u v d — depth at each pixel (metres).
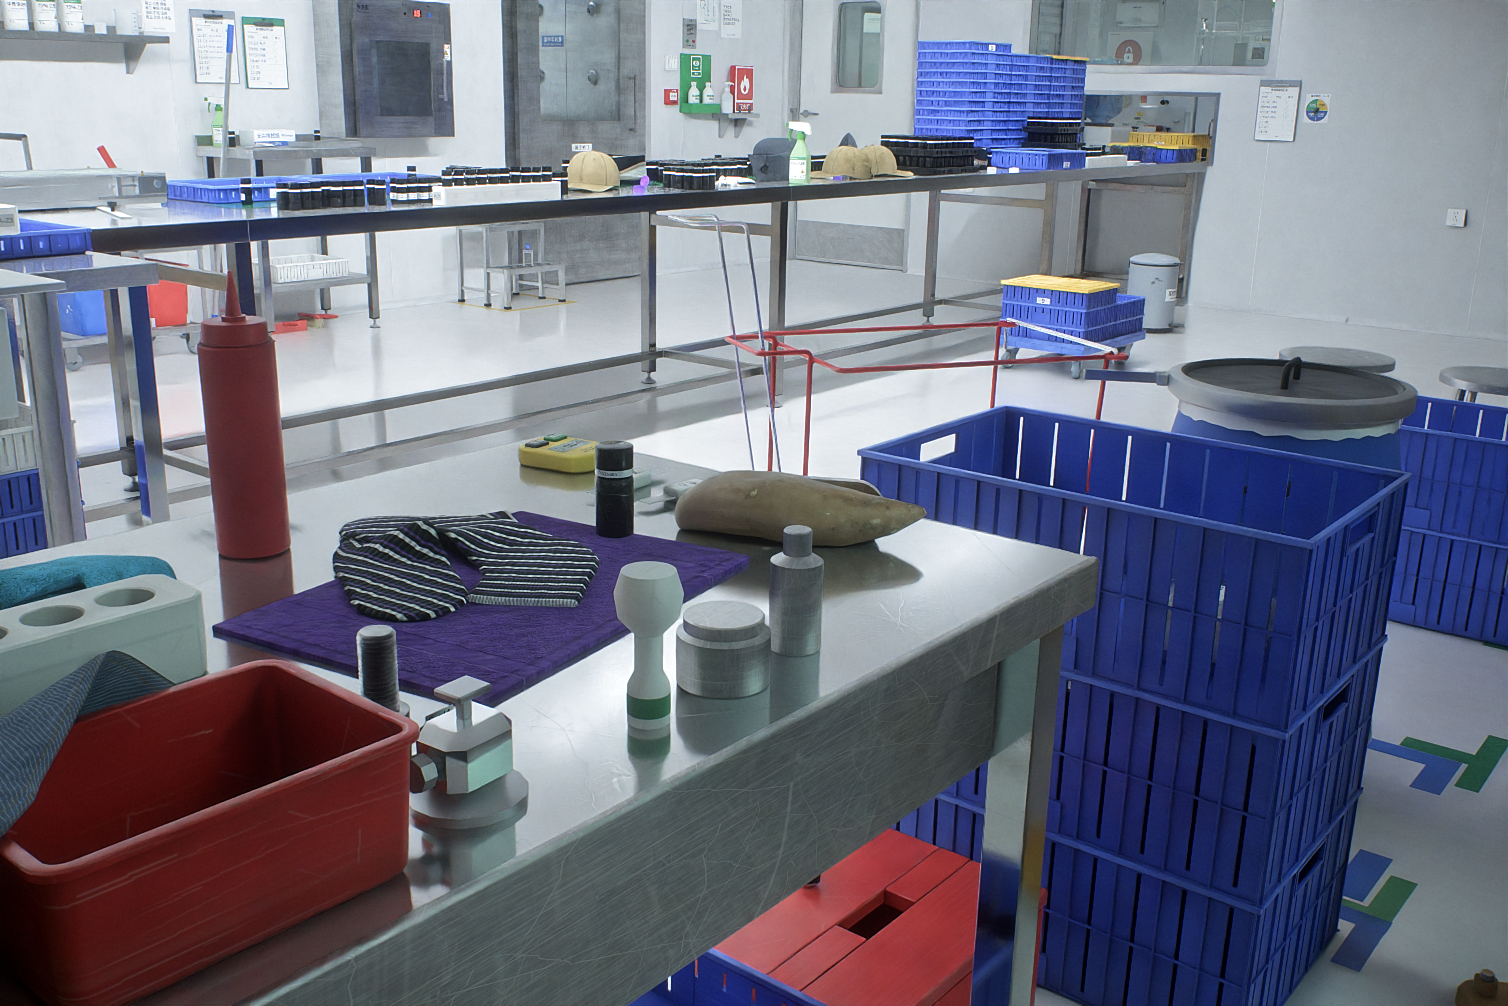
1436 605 3.169
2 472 2.554
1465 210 7.175
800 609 0.867
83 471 4.243
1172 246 8.215
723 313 7.517
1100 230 8.473
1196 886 1.697
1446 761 2.548
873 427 5.018
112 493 4.024
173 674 0.811
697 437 4.819
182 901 0.535
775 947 1.575
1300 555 1.538
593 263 8.596
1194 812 1.820
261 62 6.624
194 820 0.527
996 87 6.881
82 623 0.769
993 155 6.698
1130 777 1.724
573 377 5.773
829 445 4.748
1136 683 1.691
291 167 6.871
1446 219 7.238
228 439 1.002
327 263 6.645
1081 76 7.539
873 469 1.874
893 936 1.601
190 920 0.540
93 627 0.768
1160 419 5.244
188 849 0.531
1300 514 1.916
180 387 5.432
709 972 1.341
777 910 1.647
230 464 1.008
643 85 8.693
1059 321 5.936
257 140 6.493
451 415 5.064
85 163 6.091
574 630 0.898
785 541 0.866
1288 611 1.559
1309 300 7.791
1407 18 7.186
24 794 0.530
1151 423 5.175
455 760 0.661
